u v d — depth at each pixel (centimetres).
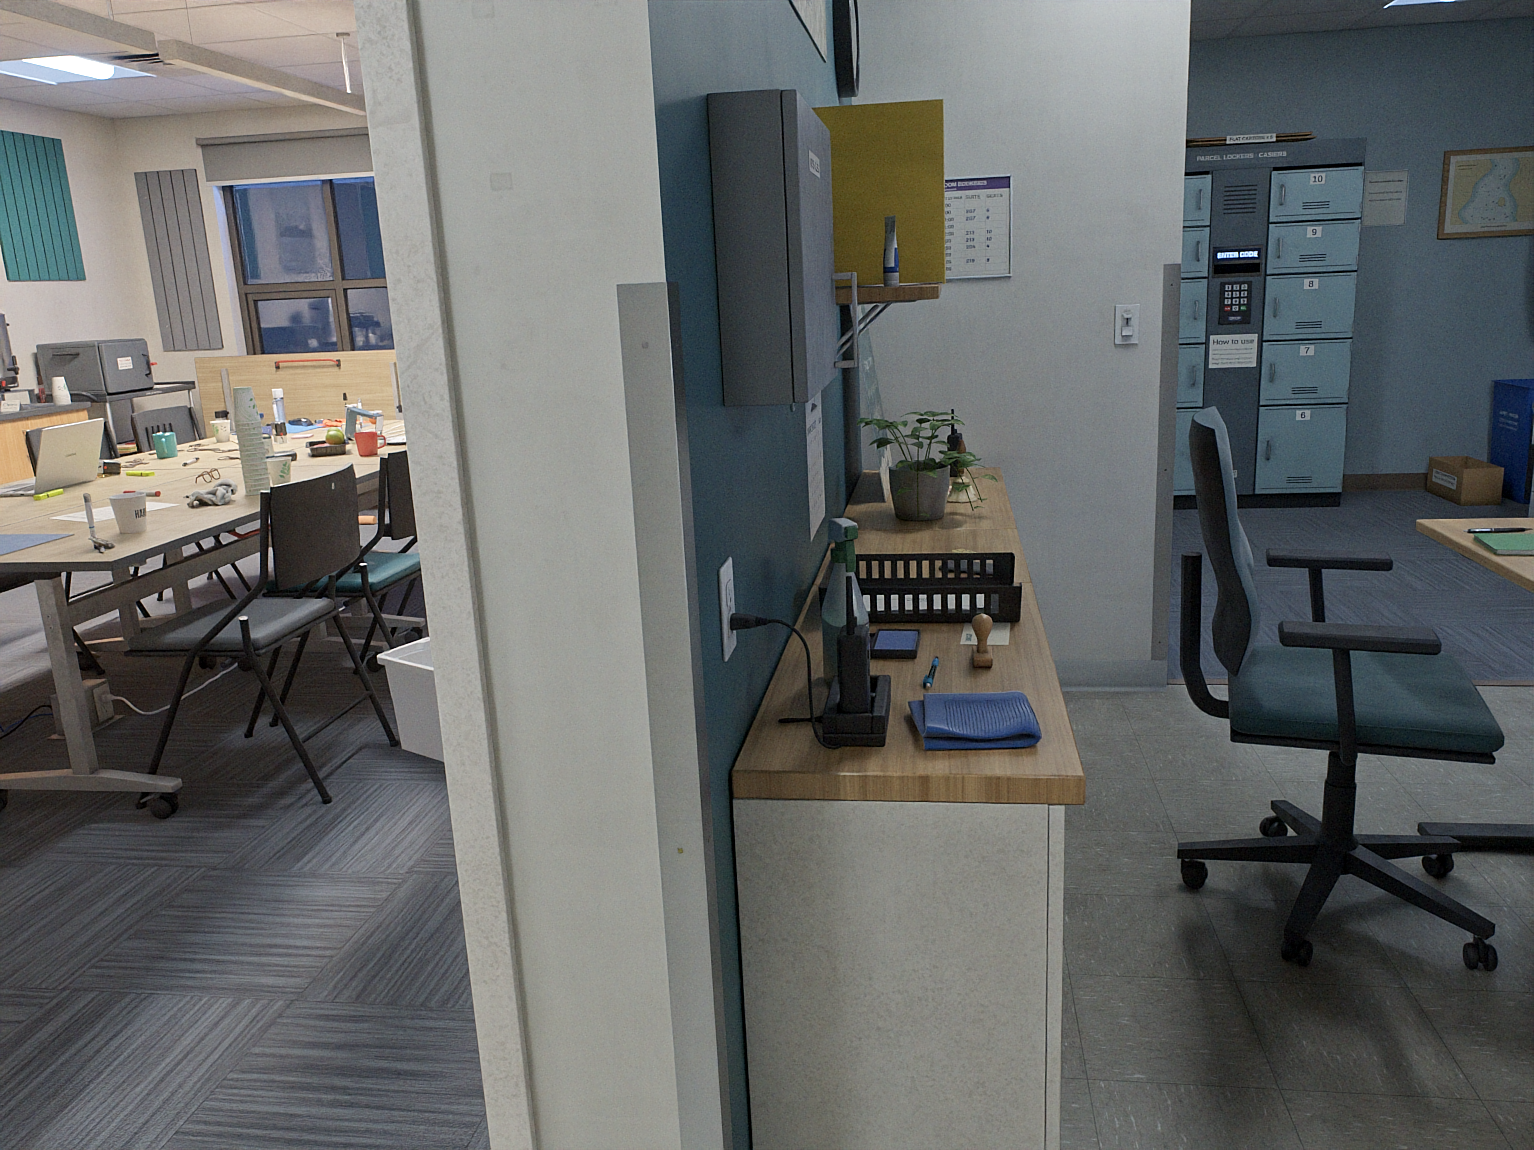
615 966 133.6
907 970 145.6
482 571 124.2
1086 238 342.7
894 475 282.2
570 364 117.5
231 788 328.5
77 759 309.5
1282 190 593.2
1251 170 596.7
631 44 109.4
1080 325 348.7
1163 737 334.4
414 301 117.0
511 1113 139.1
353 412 486.4
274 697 309.2
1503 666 379.0
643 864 130.0
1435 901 224.2
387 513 744.4
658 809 127.9
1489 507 615.2
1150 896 250.2
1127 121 333.6
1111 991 218.0
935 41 335.6
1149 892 251.8
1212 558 225.3
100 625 507.3
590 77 110.6
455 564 123.2
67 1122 195.5
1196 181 600.4
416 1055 208.7
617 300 115.2
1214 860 264.1
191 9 469.9
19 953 248.2
